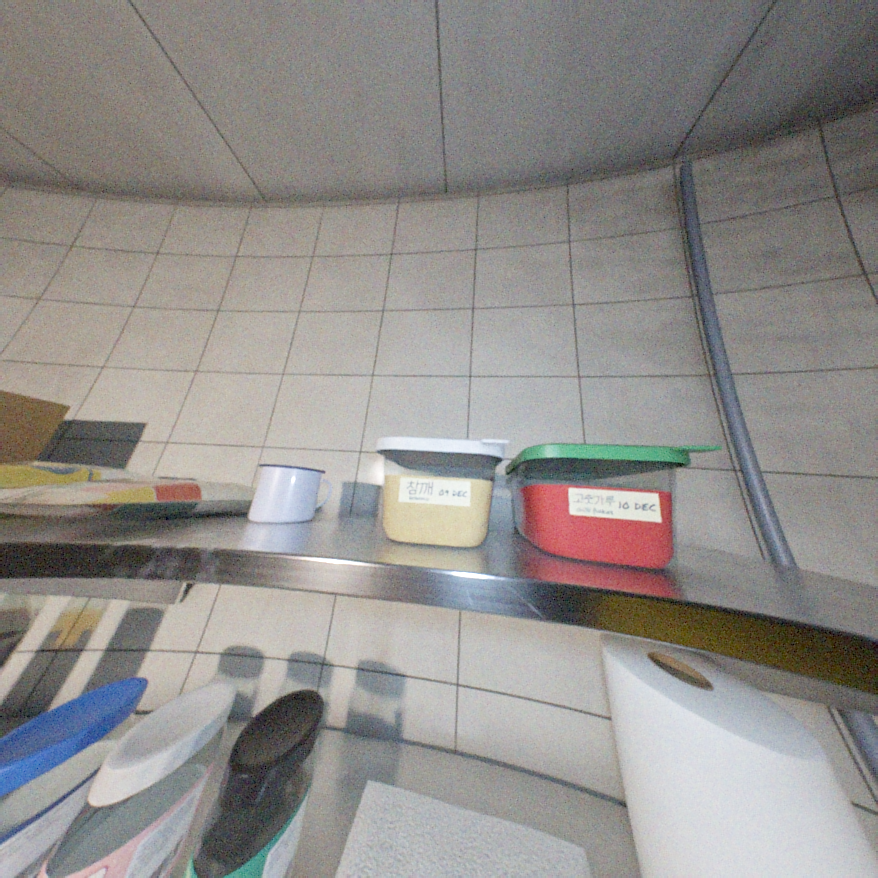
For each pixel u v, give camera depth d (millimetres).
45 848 261
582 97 526
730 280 505
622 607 137
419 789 307
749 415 432
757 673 256
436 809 276
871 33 510
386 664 388
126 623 451
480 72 505
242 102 574
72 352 638
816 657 127
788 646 128
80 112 648
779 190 544
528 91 520
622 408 458
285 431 523
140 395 587
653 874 210
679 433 435
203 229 724
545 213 610
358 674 389
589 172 620
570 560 203
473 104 536
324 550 178
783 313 475
